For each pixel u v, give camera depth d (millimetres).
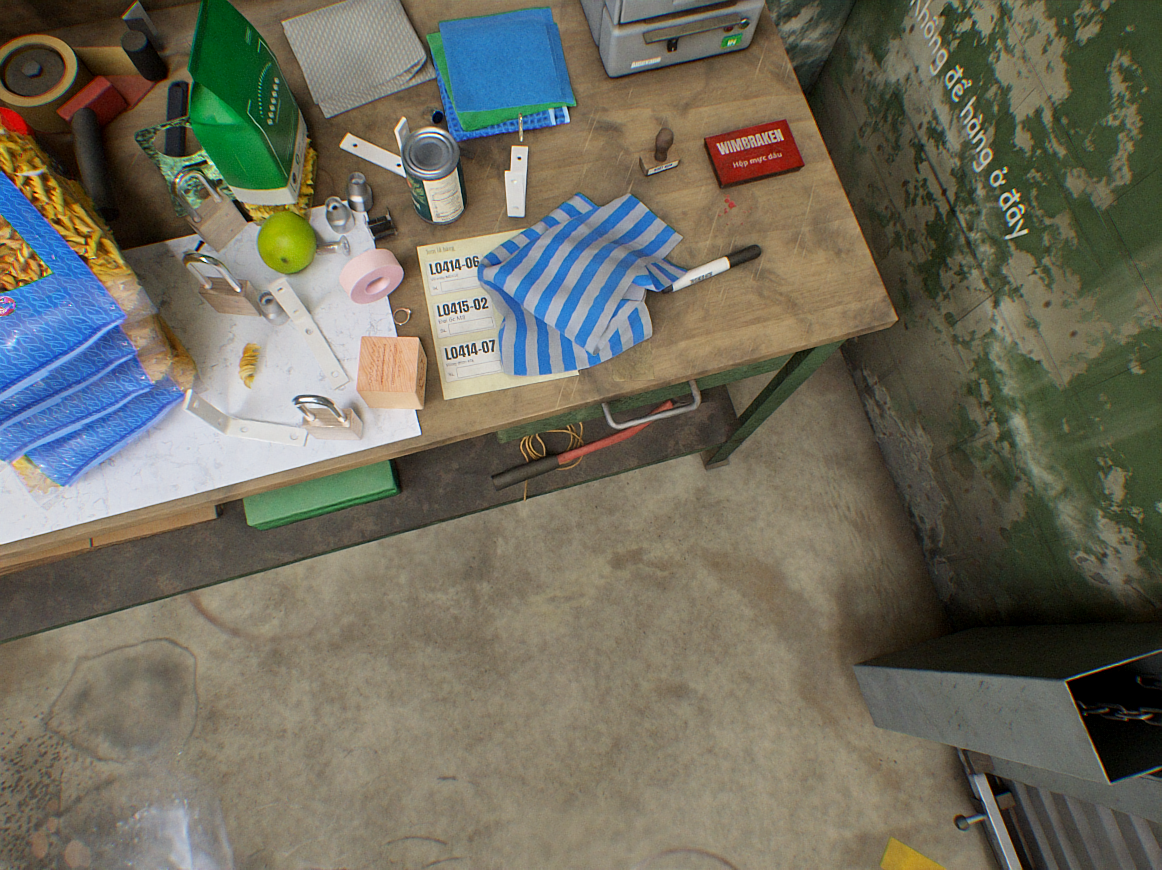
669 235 967
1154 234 958
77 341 659
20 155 688
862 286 959
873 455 1757
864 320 947
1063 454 1204
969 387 1385
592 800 1548
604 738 1579
